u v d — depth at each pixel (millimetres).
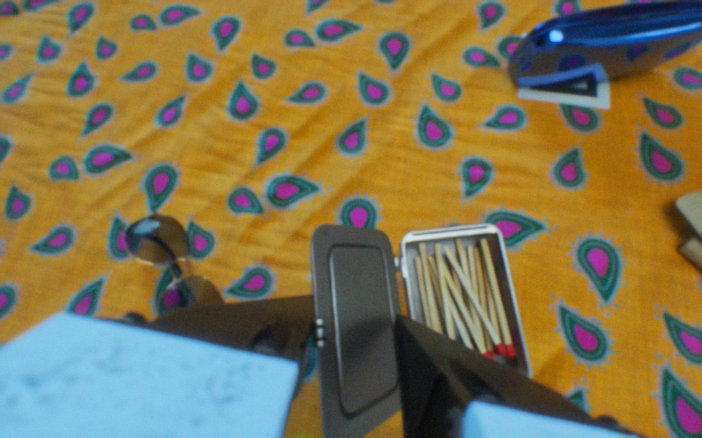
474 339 132
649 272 246
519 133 294
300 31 355
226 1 380
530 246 260
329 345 94
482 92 311
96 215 299
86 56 367
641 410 218
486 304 143
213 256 277
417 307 144
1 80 365
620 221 261
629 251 253
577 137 288
